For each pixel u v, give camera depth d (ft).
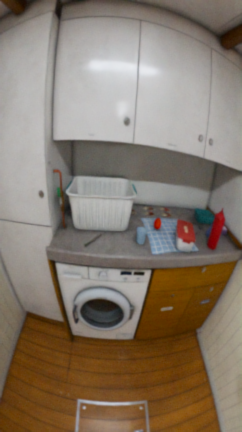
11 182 2.220
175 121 2.225
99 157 3.689
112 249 2.563
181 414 1.875
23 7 0.985
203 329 3.494
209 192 4.051
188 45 1.674
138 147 3.607
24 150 2.035
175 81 1.964
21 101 1.735
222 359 2.277
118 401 2.363
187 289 2.812
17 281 3.195
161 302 2.919
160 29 1.606
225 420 1.144
